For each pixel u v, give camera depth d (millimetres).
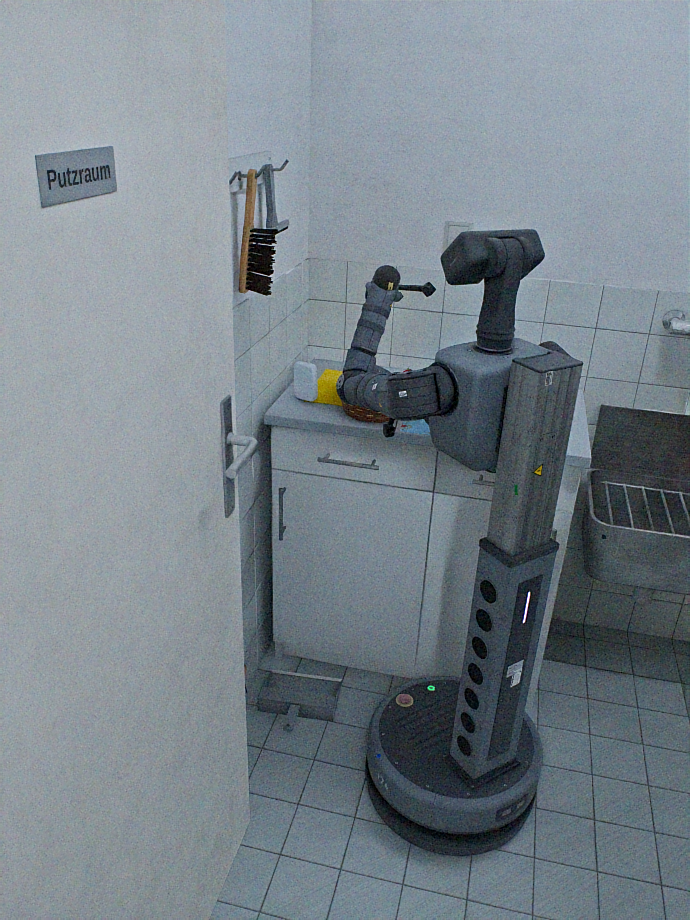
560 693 2351
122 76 848
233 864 1787
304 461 2070
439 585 2144
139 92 889
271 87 1810
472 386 1382
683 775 2071
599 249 2115
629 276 2127
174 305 1067
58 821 943
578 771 2076
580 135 2000
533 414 1346
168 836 1335
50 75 723
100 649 994
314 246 2306
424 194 2163
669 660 2505
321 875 1770
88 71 783
